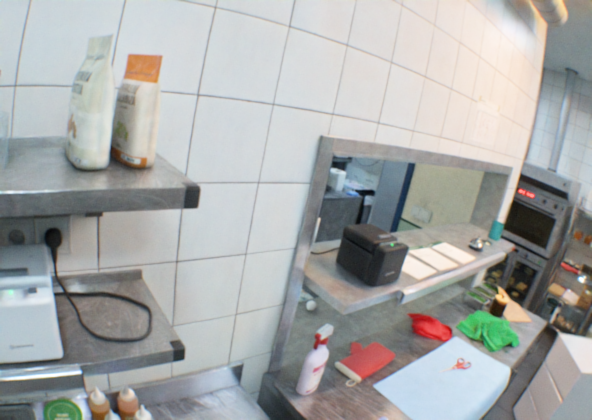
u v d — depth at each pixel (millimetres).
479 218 2173
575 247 3482
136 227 810
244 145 902
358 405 1180
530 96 1911
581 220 3416
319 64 939
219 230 949
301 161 1025
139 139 577
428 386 1309
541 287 3558
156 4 647
